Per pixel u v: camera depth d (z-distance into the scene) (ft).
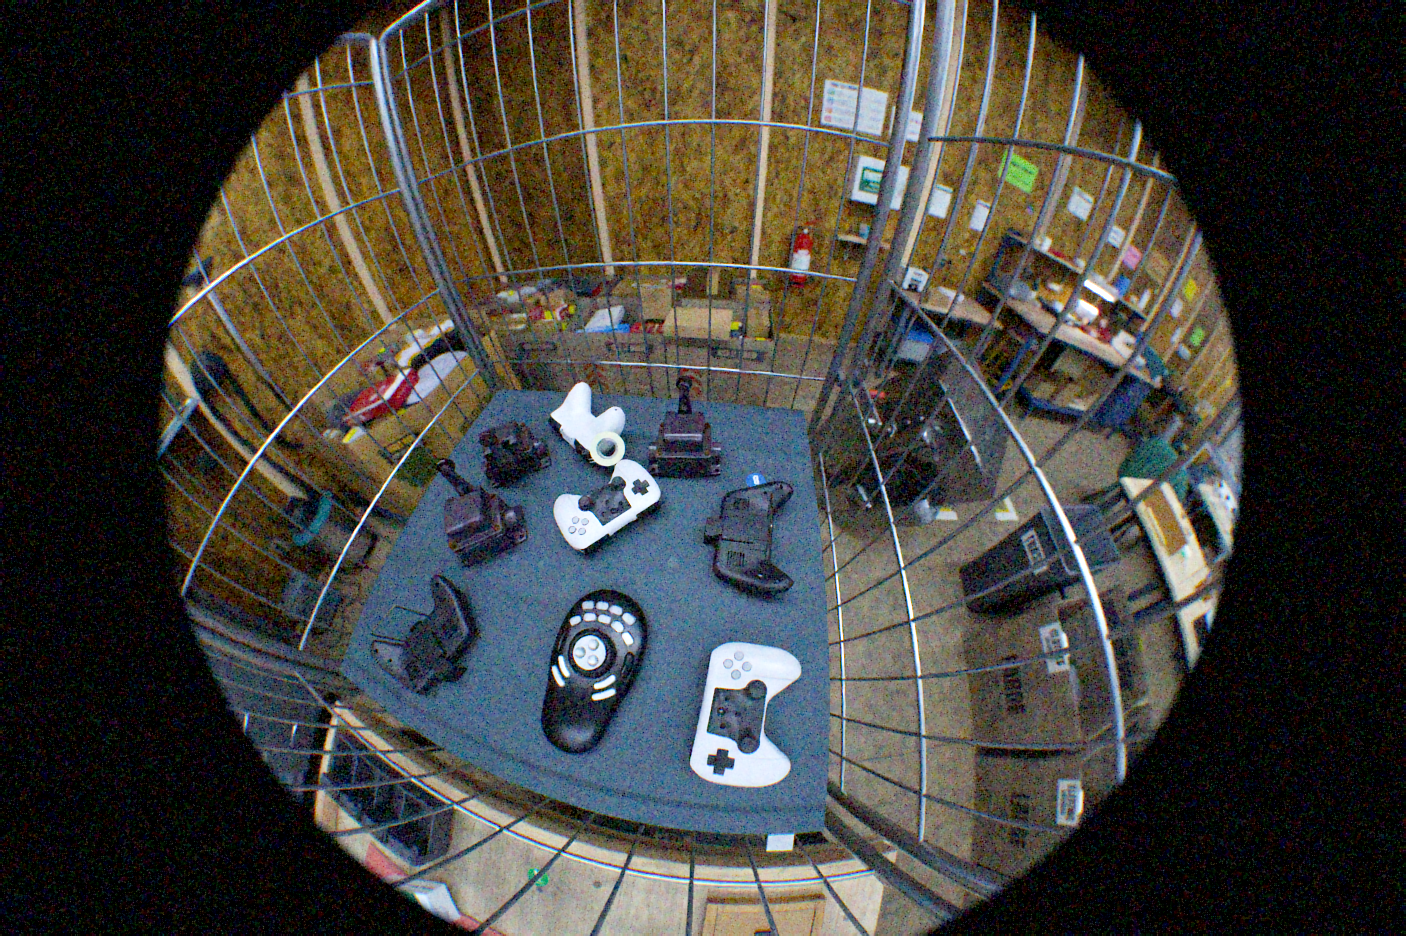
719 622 1.111
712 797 0.673
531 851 0.571
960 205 4.858
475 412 3.775
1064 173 3.129
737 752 0.696
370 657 0.818
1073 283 5.040
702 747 0.716
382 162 3.184
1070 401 6.155
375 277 4.124
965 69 2.535
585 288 7.191
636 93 4.281
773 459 1.669
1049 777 0.972
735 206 6.124
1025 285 5.000
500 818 0.602
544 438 1.762
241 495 1.863
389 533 4.251
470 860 0.447
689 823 0.606
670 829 1.445
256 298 1.789
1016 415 6.677
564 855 0.395
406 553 1.201
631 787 0.688
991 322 0.615
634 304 6.539
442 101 3.684
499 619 1.061
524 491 1.505
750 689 0.805
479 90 3.774
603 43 3.356
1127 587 2.926
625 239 6.964
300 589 2.422
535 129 4.770
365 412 2.788
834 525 4.700
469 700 0.817
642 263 1.405
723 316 5.264
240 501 1.834
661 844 0.686
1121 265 3.824
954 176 4.468
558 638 0.972
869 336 1.436
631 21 2.996
